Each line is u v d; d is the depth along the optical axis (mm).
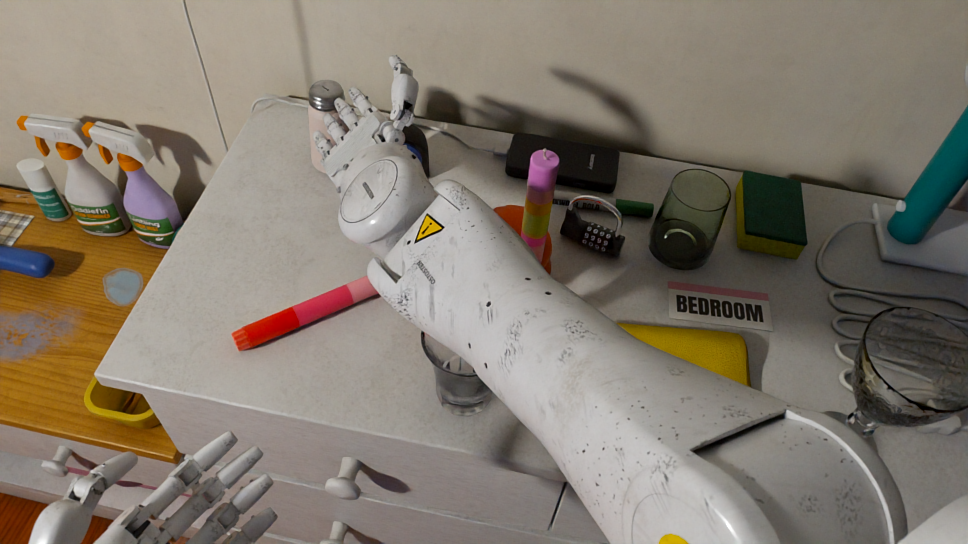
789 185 866
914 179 917
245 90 1021
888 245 842
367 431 682
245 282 781
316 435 747
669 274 815
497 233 491
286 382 709
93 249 1182
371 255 812
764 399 345
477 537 886
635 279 808
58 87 1086
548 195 586
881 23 772
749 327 774
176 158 1159
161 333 737
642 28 833
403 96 671
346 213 577
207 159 1147
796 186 866
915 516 653
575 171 887
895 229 843
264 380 710
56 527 389
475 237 488
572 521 791
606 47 861
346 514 914
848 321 786
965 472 681
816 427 323
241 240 817
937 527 231
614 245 809
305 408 693
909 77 813
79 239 1193
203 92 1039
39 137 1059
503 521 829
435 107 980
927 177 784
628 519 330
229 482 498
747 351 735
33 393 1017
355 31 911
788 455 305
